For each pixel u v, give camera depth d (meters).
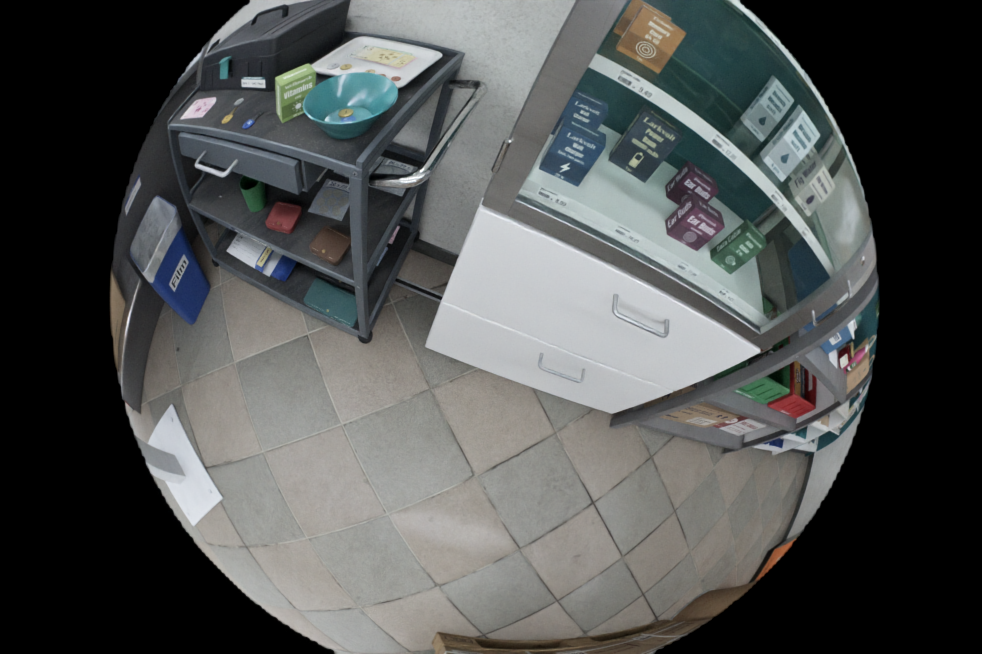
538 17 0.560
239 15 0.418
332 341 1.192
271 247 0.759
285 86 0.403
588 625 0.913
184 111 0.416
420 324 1.314
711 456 1.421
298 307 1.060
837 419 0.981
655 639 0.601
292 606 0.630
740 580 1.062
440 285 1.401
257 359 1.071
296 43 0.447
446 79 0.647
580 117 0.612
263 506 0.849
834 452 1.242
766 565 0.975
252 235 0.743
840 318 0.432
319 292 1.051
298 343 1.148
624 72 0.350
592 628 0.903
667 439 1.396
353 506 0.976
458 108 0.834
